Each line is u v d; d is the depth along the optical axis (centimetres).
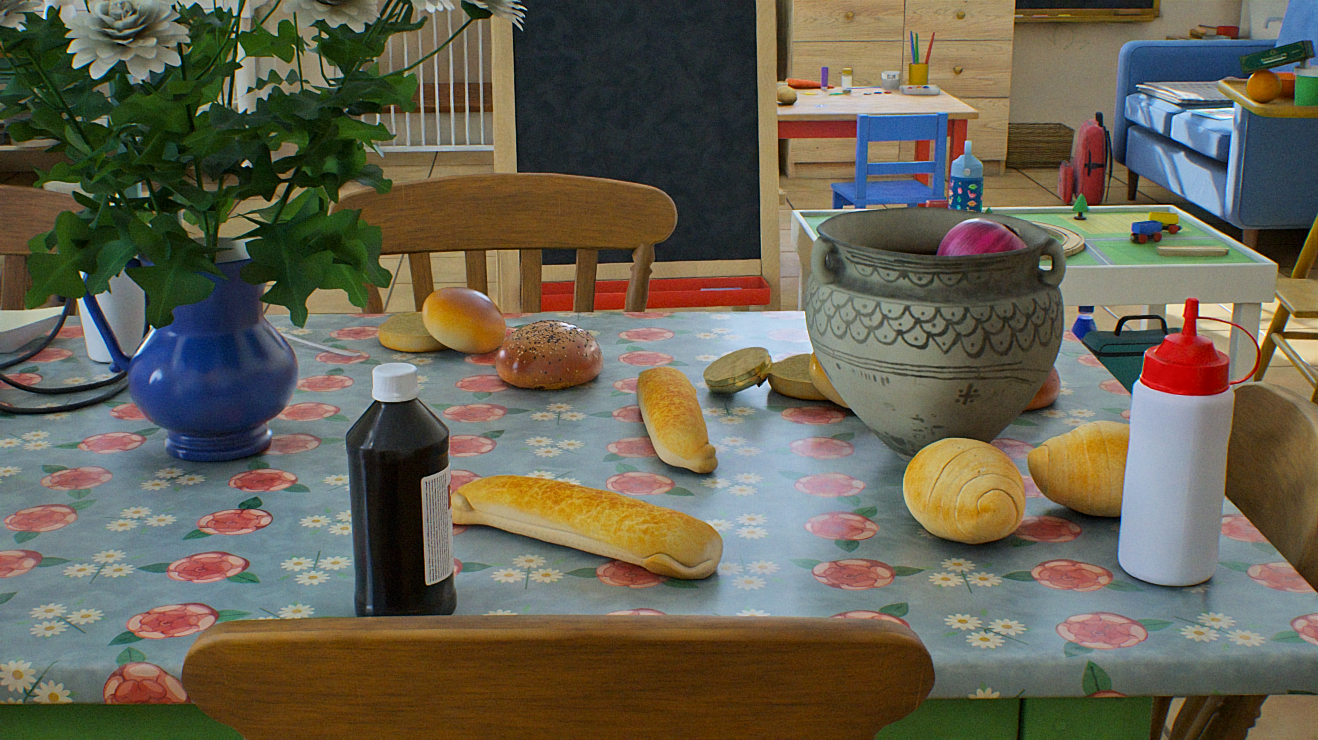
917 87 563.0
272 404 148.0
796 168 685.3
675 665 100.2
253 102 646.7
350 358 179.5
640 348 182.5
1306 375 371.9
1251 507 153.1
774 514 136.7
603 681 100.6
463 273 534.7
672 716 102.3
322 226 148.4
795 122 525.6
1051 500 135.8
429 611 116.3
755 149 353.1
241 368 145.3
